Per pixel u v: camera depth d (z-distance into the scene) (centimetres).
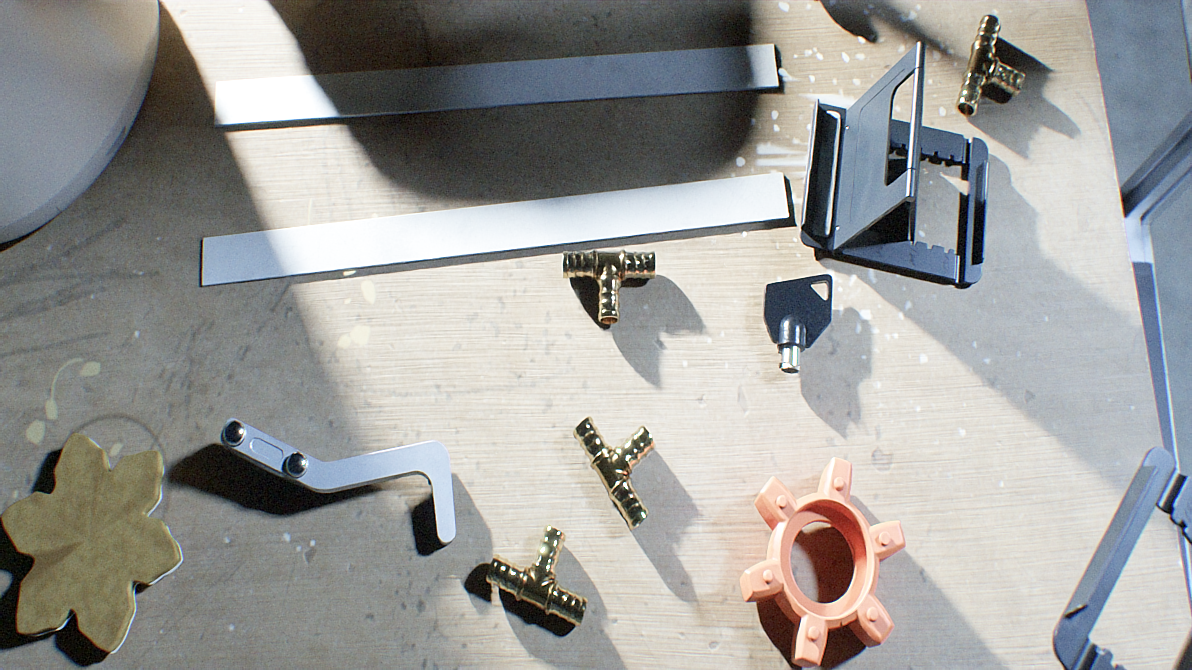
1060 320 55.0
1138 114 155.7
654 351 54.2
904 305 55.1
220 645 49.9
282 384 53.4
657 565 51.3
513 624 50.4
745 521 51.9
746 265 55.6
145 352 53.7
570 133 57.5
